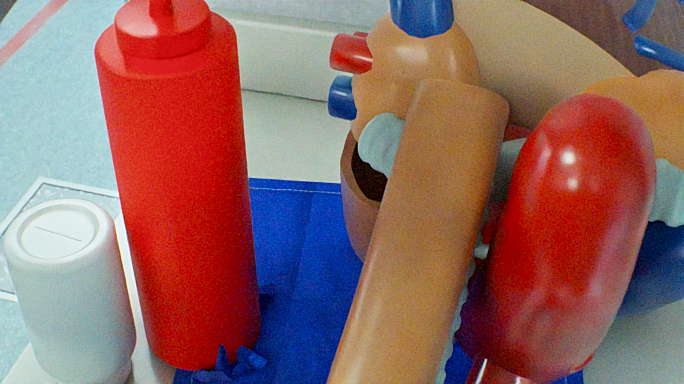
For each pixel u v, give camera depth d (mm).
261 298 497
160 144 388
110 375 450
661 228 413
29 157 2133
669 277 411
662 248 410
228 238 428
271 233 544
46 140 2180
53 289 404
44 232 418
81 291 409
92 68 2406
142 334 489
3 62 2440
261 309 498
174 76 371
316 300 504
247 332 469
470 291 398
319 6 618
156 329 459
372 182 484
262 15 628
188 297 438
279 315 496
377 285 354
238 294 450
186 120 383
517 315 366
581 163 333
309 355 476
